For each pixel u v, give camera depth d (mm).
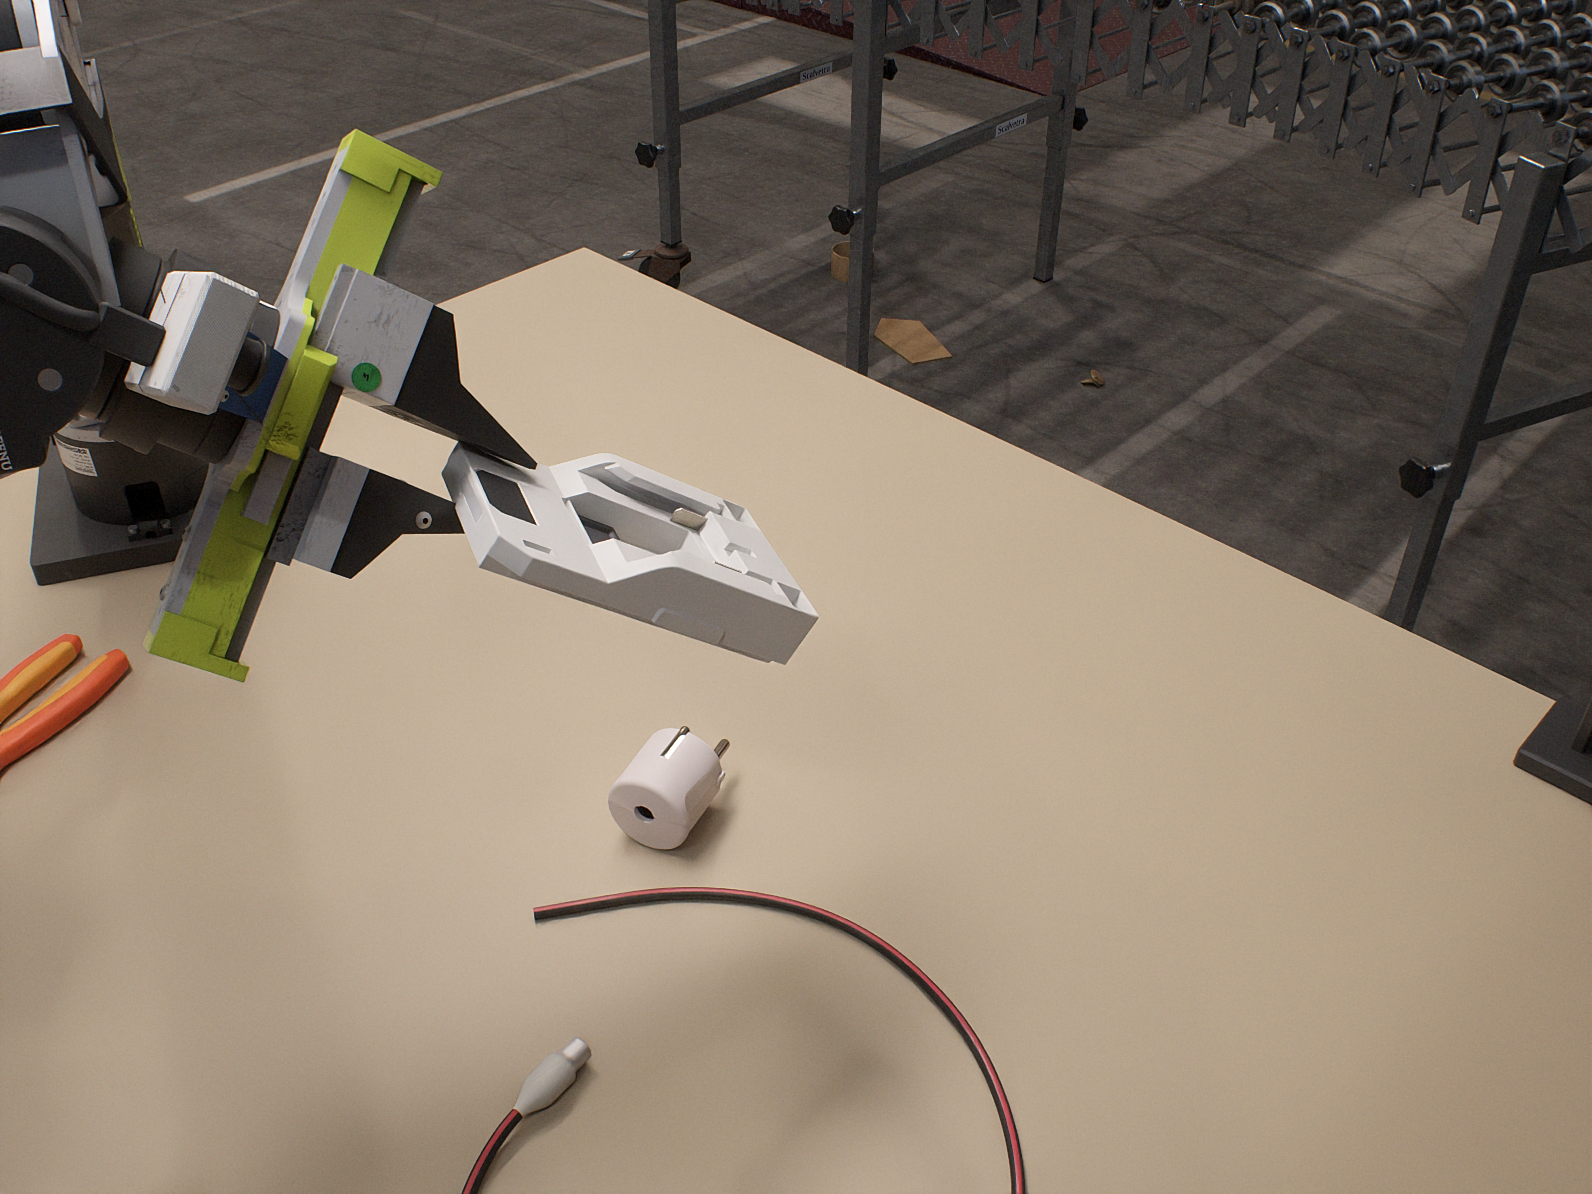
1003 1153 592
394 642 844
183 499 913
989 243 3001
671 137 2584
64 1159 581
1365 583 2101
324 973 658
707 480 982
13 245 377
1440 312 2792
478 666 828
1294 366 2609
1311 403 2506
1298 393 2533
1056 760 774
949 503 964
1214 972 665
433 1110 604
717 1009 647
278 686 812
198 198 3153
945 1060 627
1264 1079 620
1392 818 743
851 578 898
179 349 392
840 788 756
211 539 485
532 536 505
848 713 802
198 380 395
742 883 705
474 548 502
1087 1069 624
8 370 386
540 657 835
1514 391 2554
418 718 794
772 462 1000
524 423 1037
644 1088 614
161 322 408
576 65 3867
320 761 766
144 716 791
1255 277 2897
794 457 1005
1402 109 3706
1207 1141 597
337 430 1027
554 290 1203
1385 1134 599
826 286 2833
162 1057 621
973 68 3827
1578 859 721
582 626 858
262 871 706
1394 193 3259
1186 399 2510
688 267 2892
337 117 3549
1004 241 3010
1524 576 2120
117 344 394
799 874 710
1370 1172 585
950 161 3354
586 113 3577
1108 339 2678
